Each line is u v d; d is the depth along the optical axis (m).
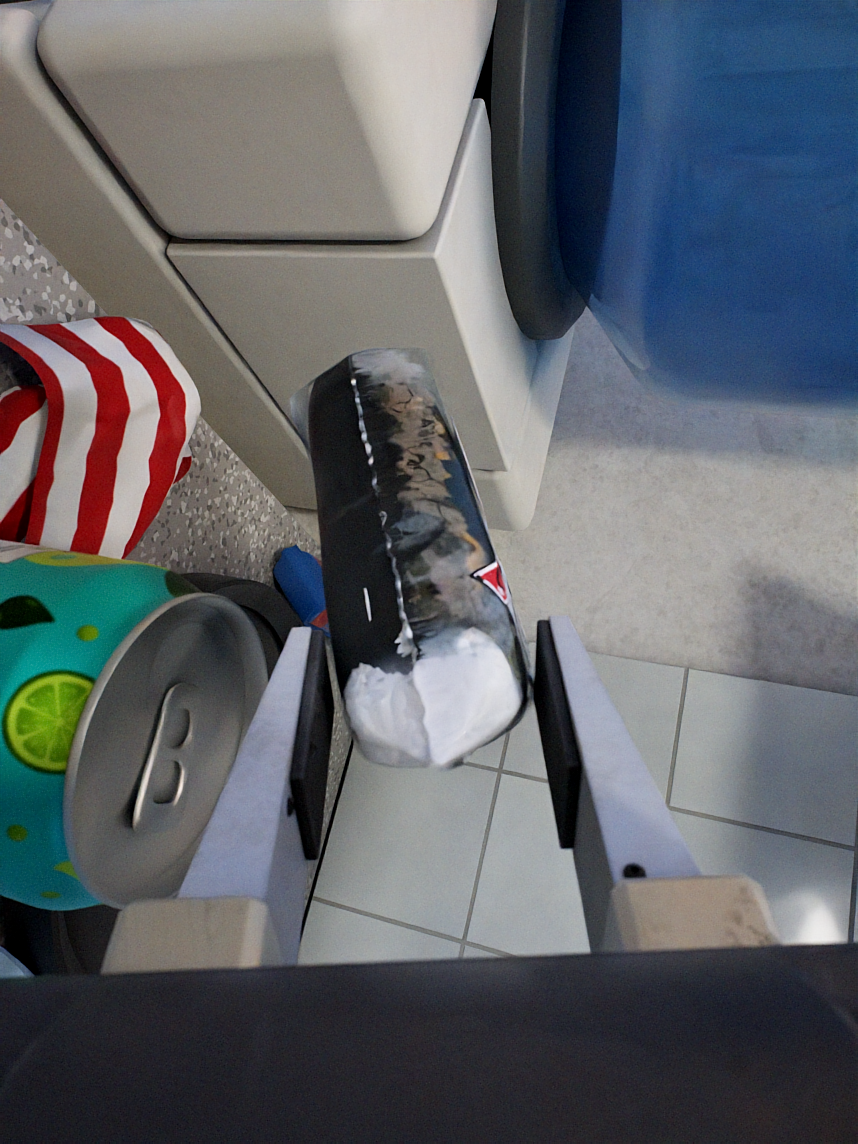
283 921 0.103
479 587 0.134
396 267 0.295
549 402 0.494
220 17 0.224
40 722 0.130
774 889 0.444
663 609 0.527
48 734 0.130
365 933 0.489
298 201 0.275
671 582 0.532
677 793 0.474
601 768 0.107
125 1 0.236
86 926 0.285
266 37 0.222
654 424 0.578
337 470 0.159
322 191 0.268
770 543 0.525
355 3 0.214
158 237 0.319
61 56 0.245
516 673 0.128
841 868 0.440
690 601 0.524
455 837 0.496
